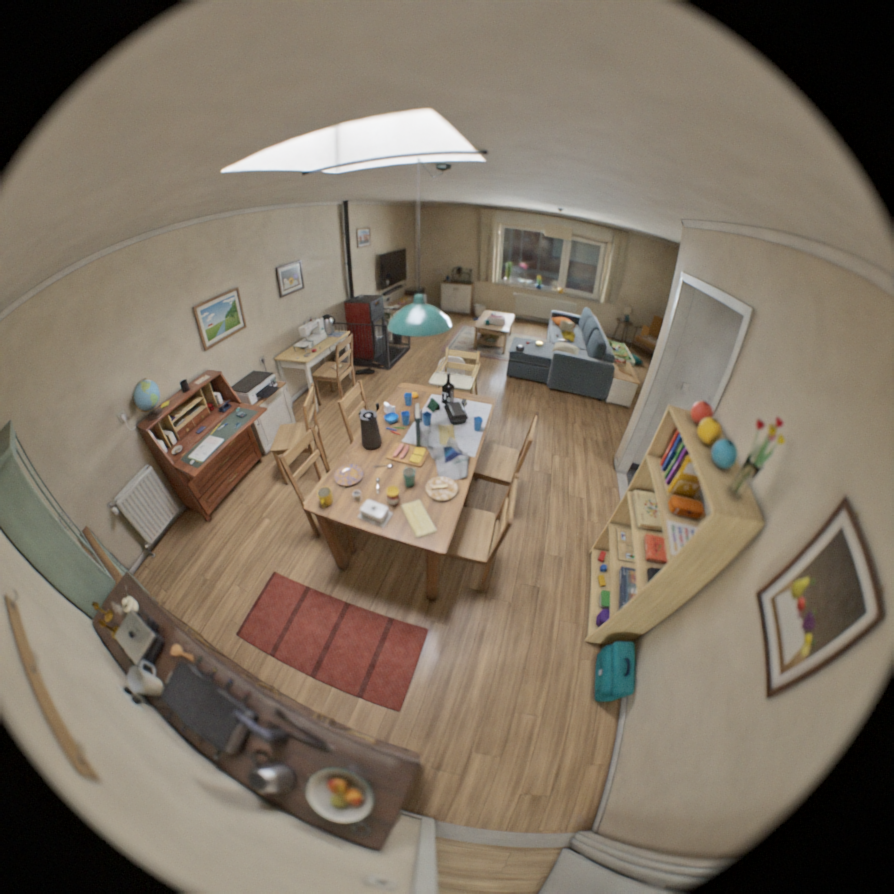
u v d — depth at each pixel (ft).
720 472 3.454
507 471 8.226
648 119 1.176
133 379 6.066
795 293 2.011
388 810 1.957
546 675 5.491
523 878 1.565
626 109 1.164
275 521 8.642
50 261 1.759
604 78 0.824
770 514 2.629
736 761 1.051
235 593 6.735
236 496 9.292
